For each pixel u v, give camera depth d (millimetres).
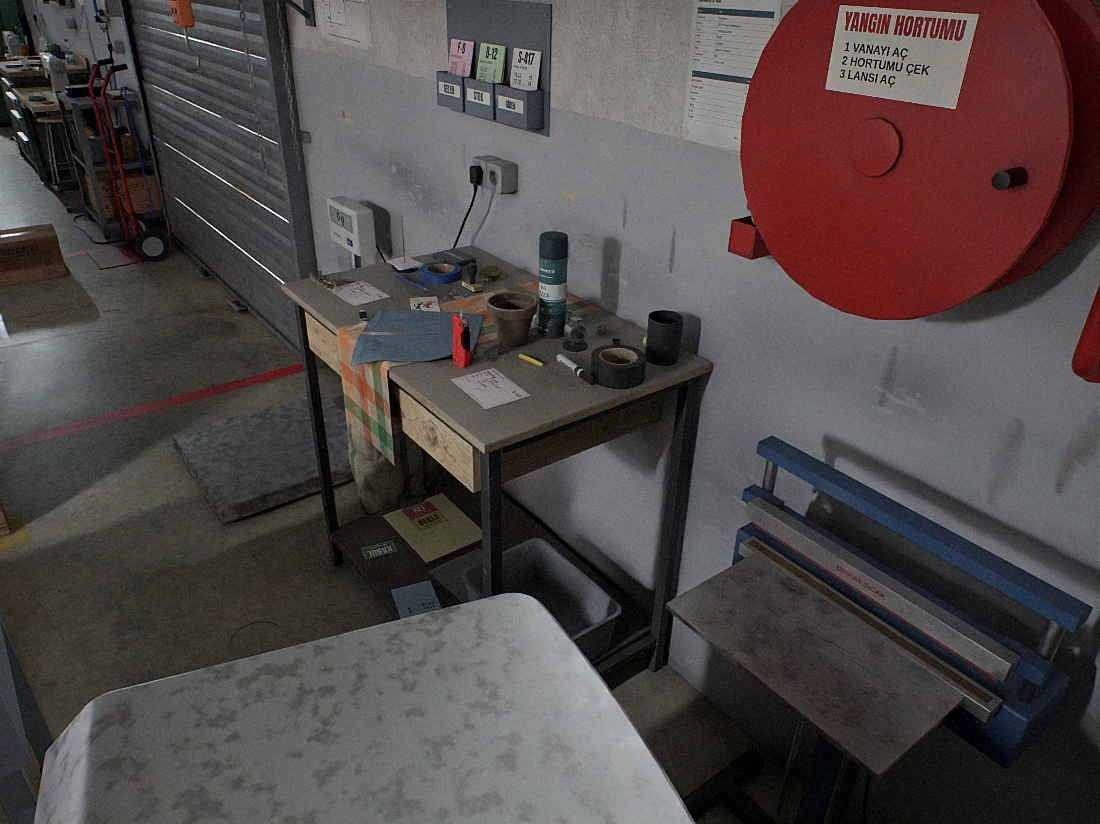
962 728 1235
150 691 931
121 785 825
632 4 1675
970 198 1045
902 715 1134
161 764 848
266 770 844
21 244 4633
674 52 1622
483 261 2336
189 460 2954
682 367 1753
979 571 1159
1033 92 951
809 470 1362
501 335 1815
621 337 1886
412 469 2726
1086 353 1105
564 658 989
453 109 2334
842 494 1320
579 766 857
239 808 806
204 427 3160
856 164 1152
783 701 1159
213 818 796
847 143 1162
